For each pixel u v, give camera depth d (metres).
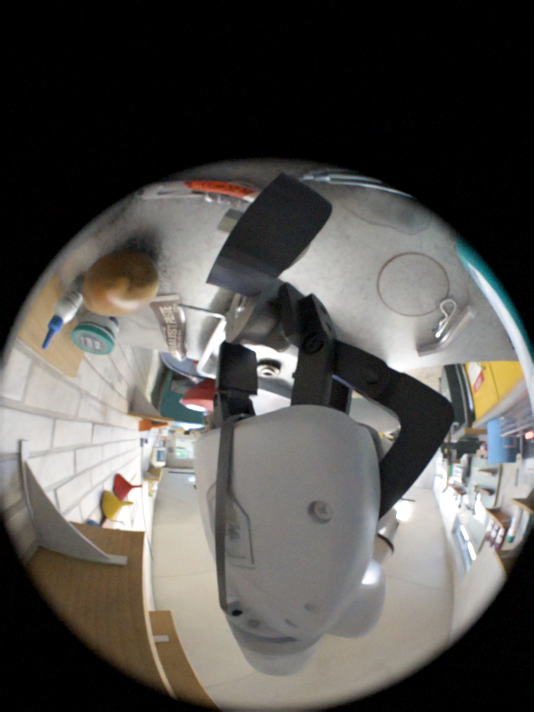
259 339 0.089
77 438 0.206
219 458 0.055
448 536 1.132
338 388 0.061
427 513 2.360
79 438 0.216
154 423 0.824
